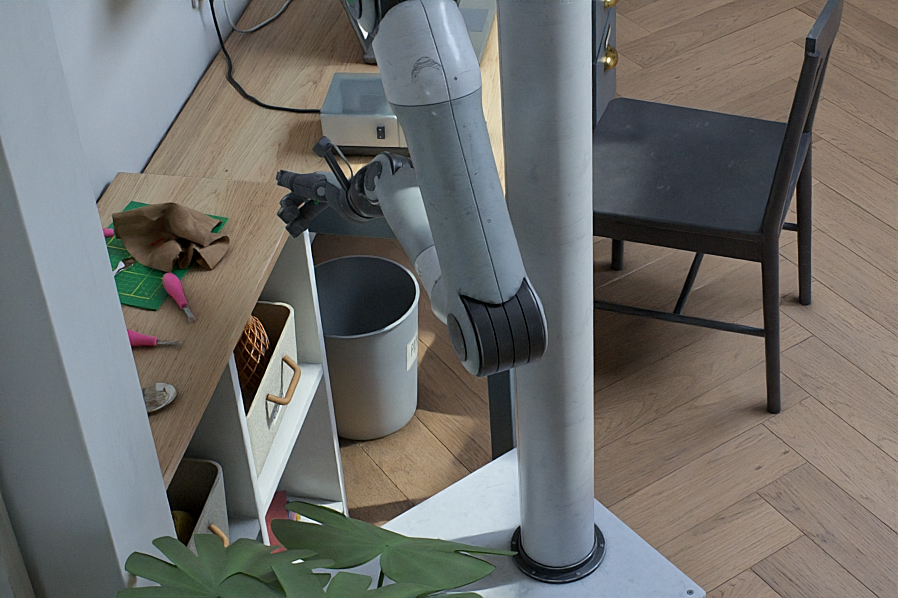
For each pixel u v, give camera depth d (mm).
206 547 1777
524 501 2511
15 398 1599
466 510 2696
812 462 3175
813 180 3945
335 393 3190
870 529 3028
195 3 2966
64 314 1550
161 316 2345
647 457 3204
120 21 2659
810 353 3434
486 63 3002
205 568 1728
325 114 2722
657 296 3609
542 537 2528
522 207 2138
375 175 2101
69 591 1781
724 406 3313
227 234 2501
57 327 1537
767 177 3168
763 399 3326
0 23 1377
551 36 1963
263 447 2592
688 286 3301
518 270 1812
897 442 3210
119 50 2665
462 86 1783
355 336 3070
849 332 3484
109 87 2637
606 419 3297
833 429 3247
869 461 3171
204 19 3039
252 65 3031
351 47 3070
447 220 1794
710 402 3325
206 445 2437
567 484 2450
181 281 2410
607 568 2582
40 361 1559
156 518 1834
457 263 1797
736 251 3073
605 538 2634
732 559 2983
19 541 1742
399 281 3264
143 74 2772
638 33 4556
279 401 2575
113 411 1687
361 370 3134
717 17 4611
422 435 3281
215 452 2443
